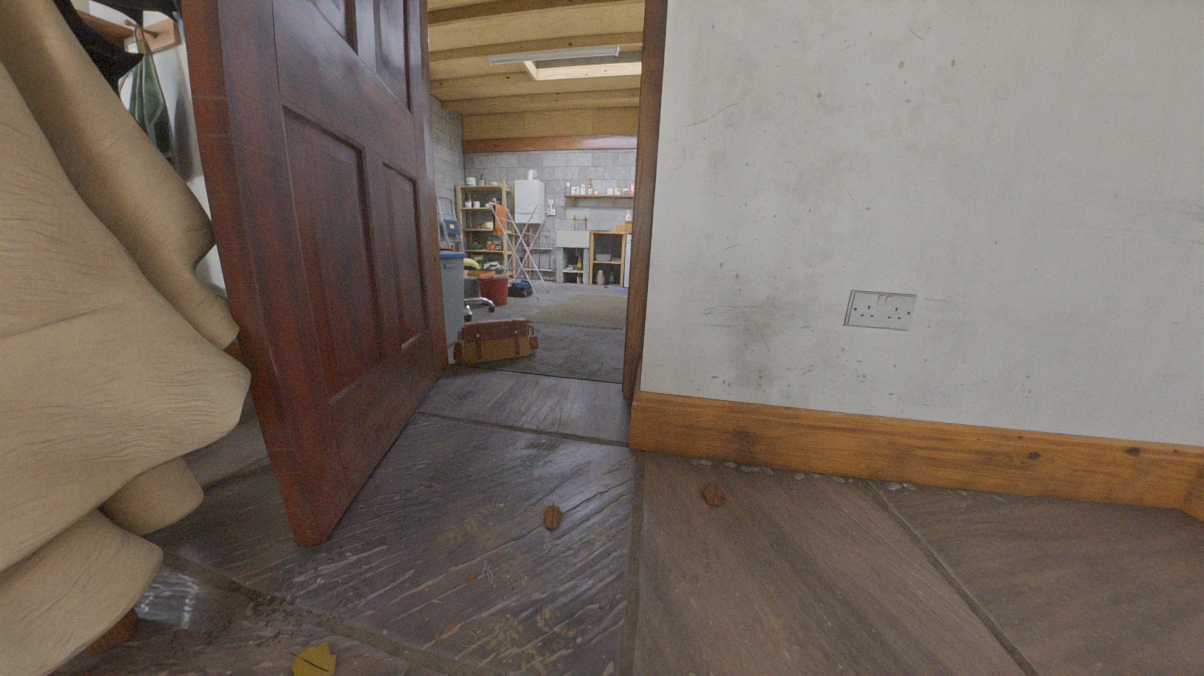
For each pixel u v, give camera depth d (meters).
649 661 0.413
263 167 0.422
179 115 0.919
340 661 0.387
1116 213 0.571
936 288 0.674
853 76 0.608
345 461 0.623
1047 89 0.546
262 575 0.485
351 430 0.649
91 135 0.282
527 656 0.412
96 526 0.293
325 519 0.550
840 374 0.758
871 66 0.598
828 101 0.627
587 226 5.445
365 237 0.737
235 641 0.392
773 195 0.691
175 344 0.340
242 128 0.383
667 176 0.721
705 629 0.455
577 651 0.422
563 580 0.520
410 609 0.460
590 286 4.994
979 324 0.674
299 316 0.502
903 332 0.709
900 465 0.765
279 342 0.459
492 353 1.543
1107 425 0.668
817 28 0.598
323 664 0.380
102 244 0.291
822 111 0.634
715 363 0.808
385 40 0.786
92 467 0.291
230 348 1.103
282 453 0.482
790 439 0.801
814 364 0.764
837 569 0.550
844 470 0.795
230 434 0.850
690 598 0.499
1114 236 0.581
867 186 0.653
